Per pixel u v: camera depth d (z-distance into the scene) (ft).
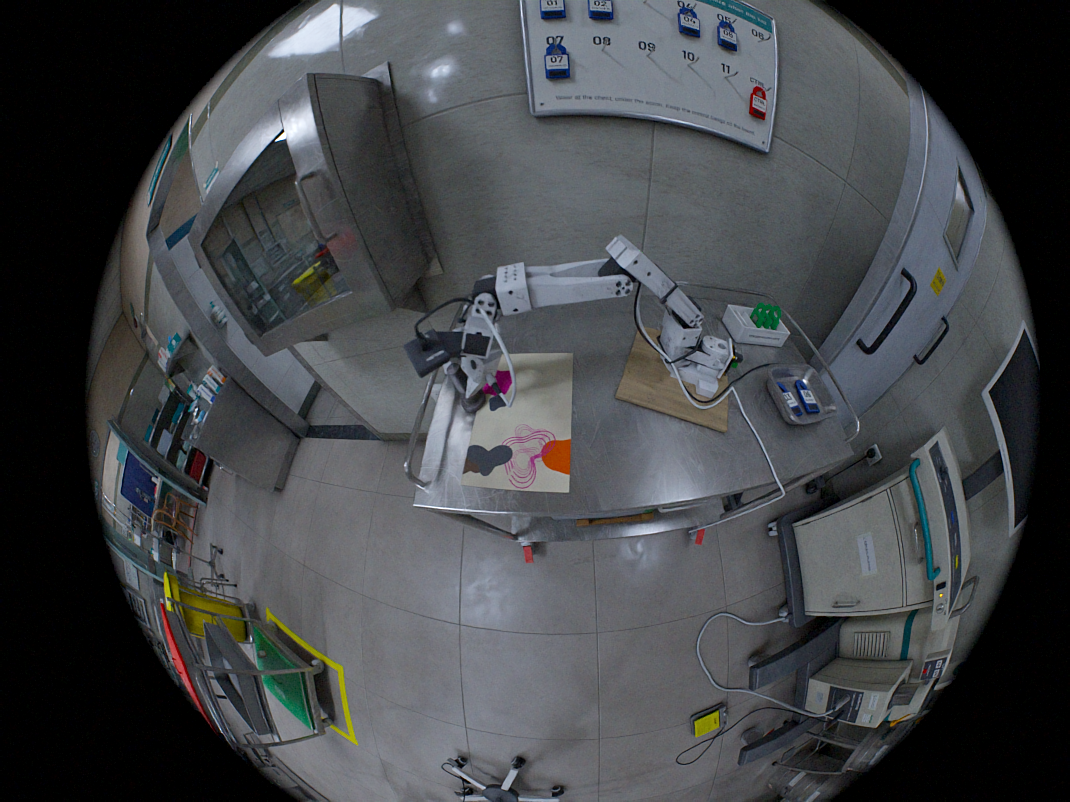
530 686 1.967
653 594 2.702
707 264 1.704
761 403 1.159
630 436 1.109
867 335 0.964
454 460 1.081
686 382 1.232
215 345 1.617
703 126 0.772
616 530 2.561
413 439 0.969
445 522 3.431
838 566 1.386
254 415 2.878
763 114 0.523
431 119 0.748
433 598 2.713
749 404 1.162
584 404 1.222
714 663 1.879
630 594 2.742
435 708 1.545
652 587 2.764
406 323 2.132
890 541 0.765
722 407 1.131
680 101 0.660
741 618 2.219
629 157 1.077
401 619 2.437
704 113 0.689
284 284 1.407
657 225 1.481
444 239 1.515
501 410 1.221
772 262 1.556
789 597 1.887
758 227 1.326
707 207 1.297
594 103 0.756
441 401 1.281
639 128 0.896
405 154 0.895
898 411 1.457
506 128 0.903
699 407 1.092
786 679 1.239
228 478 3.421
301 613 1.980
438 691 1.765
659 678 1.908
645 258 0.655
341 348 2.264
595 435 1.123
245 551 2.279
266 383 3.403
